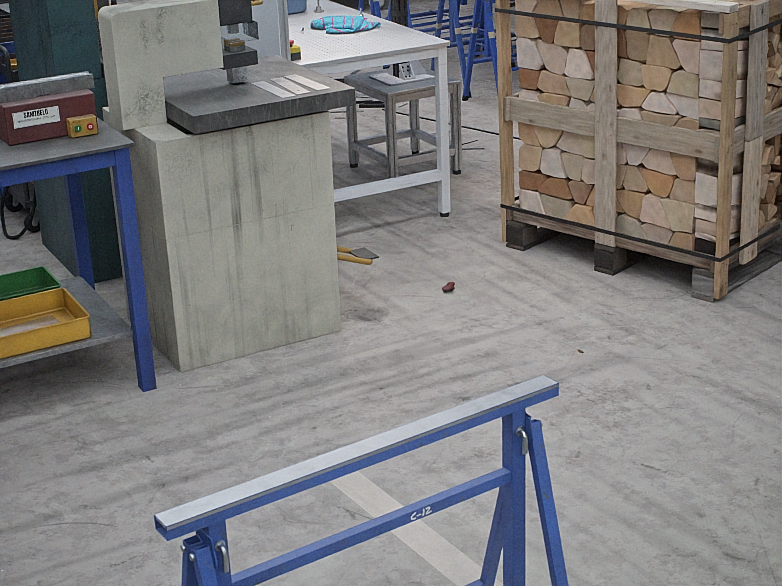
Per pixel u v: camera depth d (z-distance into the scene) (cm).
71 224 503.0
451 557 367.0
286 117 470.5
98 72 533.9
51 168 425.8
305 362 483.7
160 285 477.9
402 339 498.6
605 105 522.0
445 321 512.1
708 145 498.6
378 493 399.1
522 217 572.6
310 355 488.9
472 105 798.4
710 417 434.3
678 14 494.3
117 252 562.2
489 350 487.1
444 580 357.4
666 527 376.5
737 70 496.7
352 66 572.8
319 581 359.1
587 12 520.5
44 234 600.5
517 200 637.6
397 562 366.0
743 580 351.9
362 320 515.9
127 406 457.2
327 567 365.0
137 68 458.6
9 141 435.8
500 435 428.9
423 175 606.9
